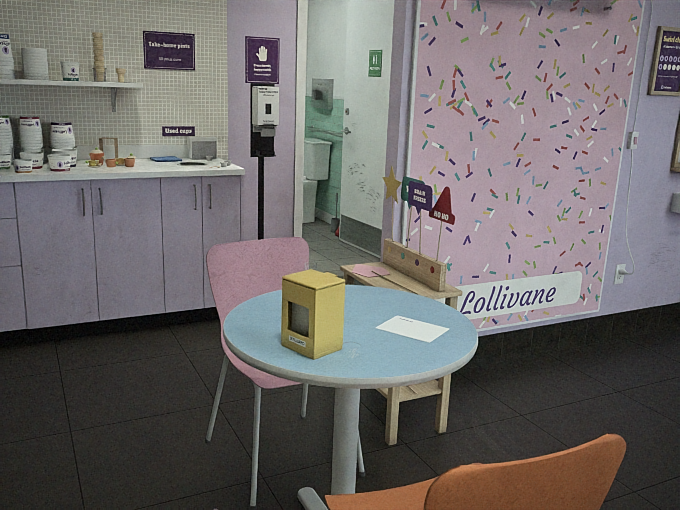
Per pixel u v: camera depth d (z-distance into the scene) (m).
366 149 5.315
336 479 1.911
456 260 3.108
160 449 2.516
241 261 2.454
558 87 3.116
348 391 1.829
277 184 4.350
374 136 5.194
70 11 3.564
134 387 3.002
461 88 2.877
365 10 5.124
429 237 3.004
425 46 2.746
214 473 2.377
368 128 5.257
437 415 2.702
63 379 3.054
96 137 3.783
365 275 2.696
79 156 3.751
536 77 3.044
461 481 1.057
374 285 2.579
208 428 2.545
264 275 2.507
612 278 3.660
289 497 2.257
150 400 2.889
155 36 3.782
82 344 3.451
